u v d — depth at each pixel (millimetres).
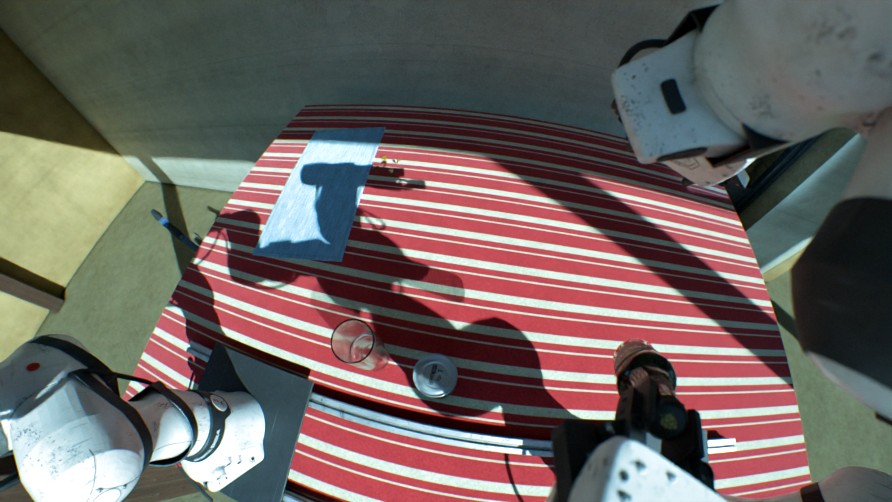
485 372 556
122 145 1708
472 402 523
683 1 570
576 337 592
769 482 363
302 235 732
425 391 436
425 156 901
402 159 894
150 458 196
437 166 875
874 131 56
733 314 600
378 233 739
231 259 689
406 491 425
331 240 724
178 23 827
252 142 1484
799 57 54
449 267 687
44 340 167
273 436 434
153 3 733
